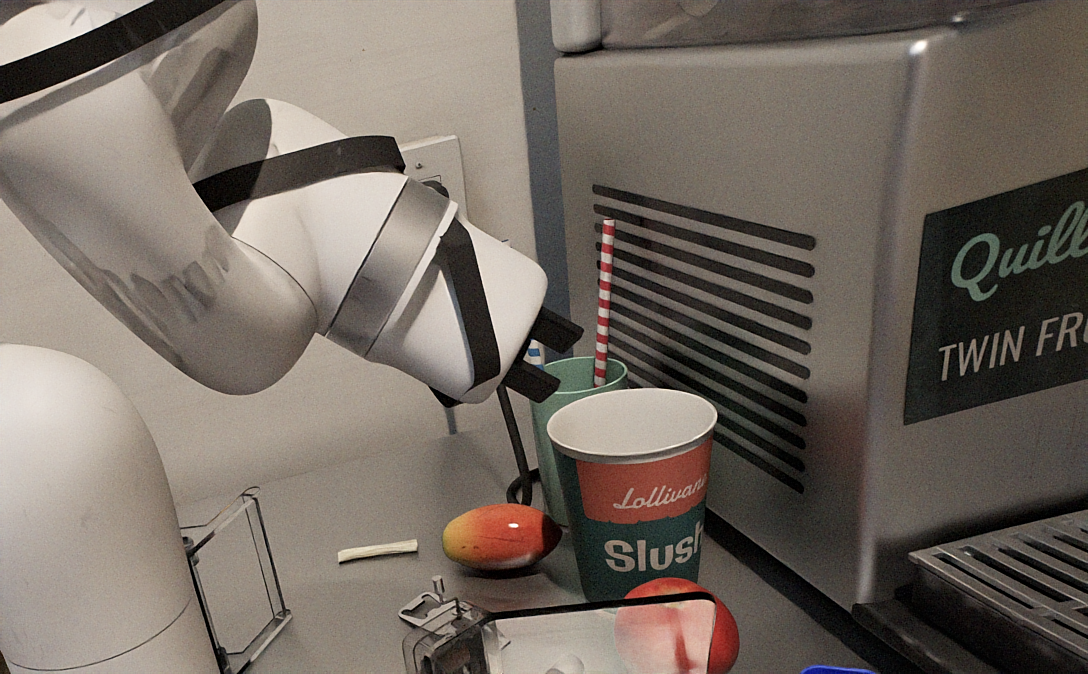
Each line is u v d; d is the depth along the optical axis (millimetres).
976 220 427
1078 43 403
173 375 866
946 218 424
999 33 396
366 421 917
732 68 500
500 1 784
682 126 558
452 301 402
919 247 428
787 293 501
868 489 483
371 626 643
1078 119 417
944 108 404
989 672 453
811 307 486
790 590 589
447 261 403
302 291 388
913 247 428
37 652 352
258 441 907
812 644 542
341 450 926
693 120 545
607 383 696
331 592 692
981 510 496
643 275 648
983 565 468
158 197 329
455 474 821
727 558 632
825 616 561
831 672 437
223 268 355
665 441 597
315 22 767
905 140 409
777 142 480
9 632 353
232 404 887
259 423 899
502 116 821
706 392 606
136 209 328
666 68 560
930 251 429
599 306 668
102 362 850
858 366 463
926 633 483
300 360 880
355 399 906
